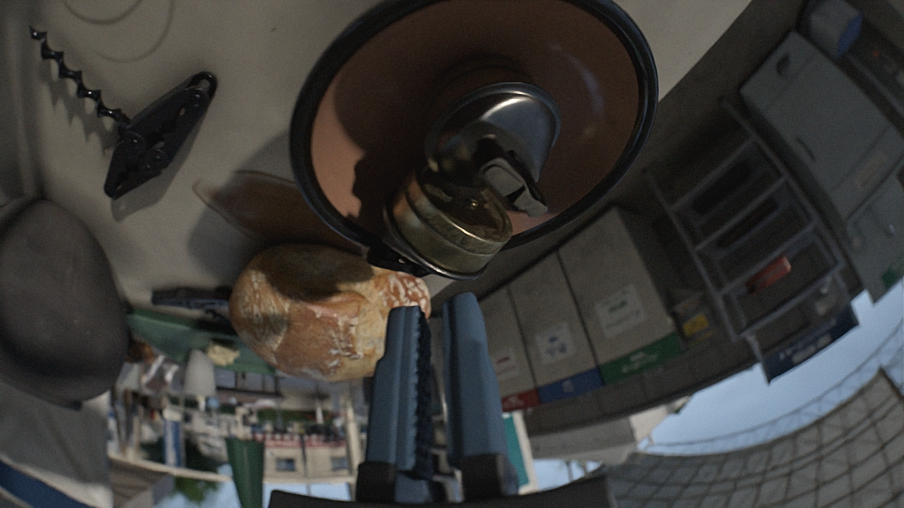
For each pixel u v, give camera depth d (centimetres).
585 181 16.1
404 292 27.8
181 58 11.9
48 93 9.3
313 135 10.3
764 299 128.7
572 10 9.0
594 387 141.5
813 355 76.8
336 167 13.0
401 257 15.4
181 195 18.3
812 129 84.9
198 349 47.9
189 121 13.0
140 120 11.9
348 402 782.8
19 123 9.0
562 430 210.3
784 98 98.0
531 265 210.4
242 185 18.9
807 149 84.3
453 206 13.0
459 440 6.1
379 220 15.5
